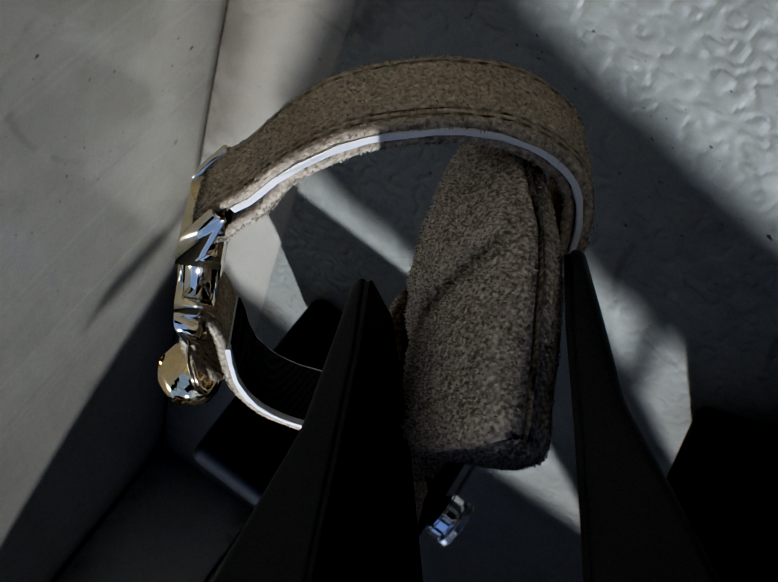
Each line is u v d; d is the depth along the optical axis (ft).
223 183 0.534
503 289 0.444
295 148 0.492
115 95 0.965
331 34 1.008
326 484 0.428
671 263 0.979
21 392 1.245
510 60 0.900
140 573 2.172
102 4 0.815
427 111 0.470
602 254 1.028
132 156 1.110
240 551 0.420
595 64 0.848
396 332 0.563
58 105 0.866
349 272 1.322
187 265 0.564
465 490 1.611
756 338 0.984
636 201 0.944
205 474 2.311
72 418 1.532
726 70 0.771
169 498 2.275
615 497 0.375
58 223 1.036
